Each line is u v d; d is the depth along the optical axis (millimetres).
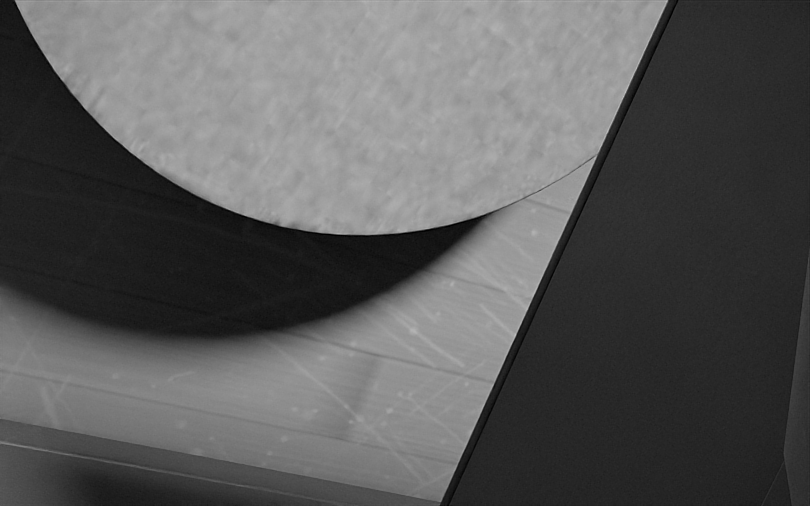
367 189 297
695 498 206
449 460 357
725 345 208
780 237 204
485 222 335
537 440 239
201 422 328
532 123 305
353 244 325
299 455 341
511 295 345
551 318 244
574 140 310
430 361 344
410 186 301
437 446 354
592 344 233
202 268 315
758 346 203
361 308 332
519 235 340
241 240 315
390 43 287
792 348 198
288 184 291
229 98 280
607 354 229
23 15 261
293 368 332
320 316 329
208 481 319
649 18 306
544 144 308
